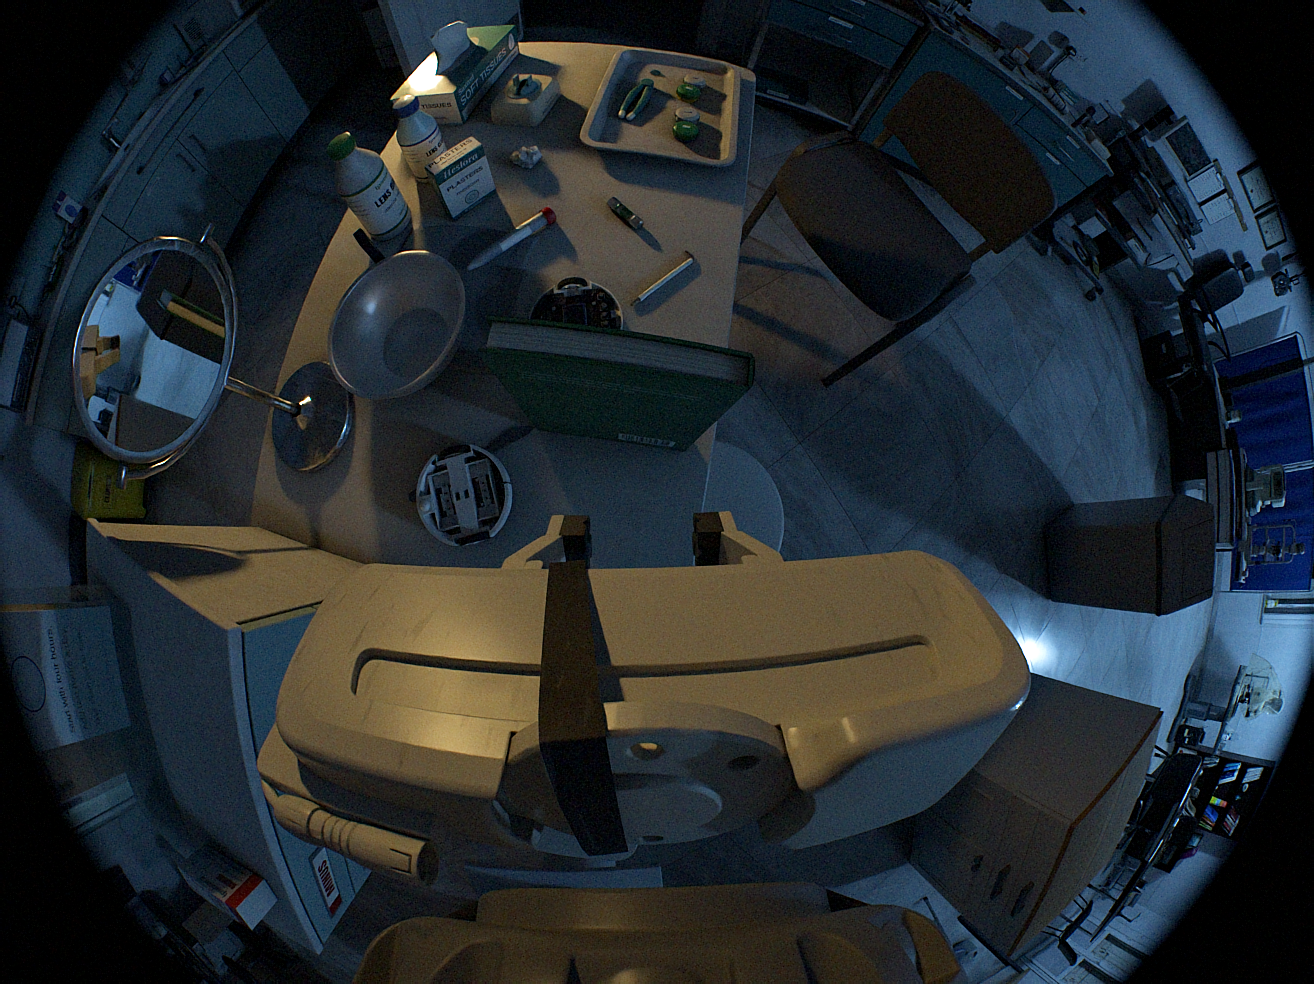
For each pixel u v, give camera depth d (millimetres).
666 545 436
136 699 111
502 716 80
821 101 1286
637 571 124
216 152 682
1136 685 1428
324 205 1165
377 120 1217
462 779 63
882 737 60
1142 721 573
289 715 66
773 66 1287
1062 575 1251
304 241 1147
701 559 163
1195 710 1317
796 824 73
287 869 127
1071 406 1443
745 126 498
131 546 143
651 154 452
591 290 426
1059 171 913
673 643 98
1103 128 744
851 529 1254
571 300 423
